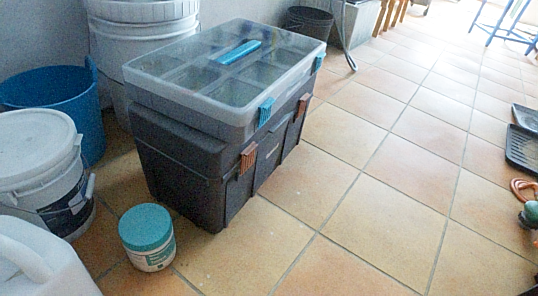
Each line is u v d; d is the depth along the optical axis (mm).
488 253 827
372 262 763
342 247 791
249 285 673
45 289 415
